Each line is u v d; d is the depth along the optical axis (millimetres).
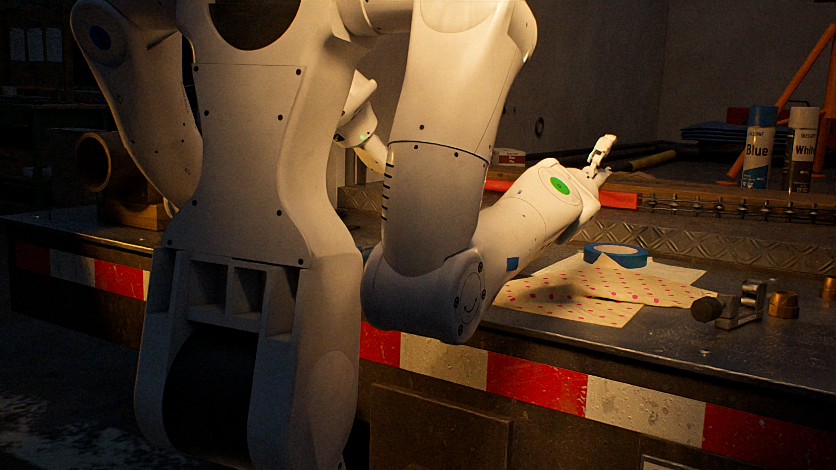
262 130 814
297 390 791
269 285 796
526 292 1219
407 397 1211
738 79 3985
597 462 1071
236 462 829
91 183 1658
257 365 796
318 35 786
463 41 694
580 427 1077
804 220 1719
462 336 706
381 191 1946
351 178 2012
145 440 2488
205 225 847
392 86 2148
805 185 1959
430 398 1193
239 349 837
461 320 699
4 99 6086
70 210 1879
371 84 1248
